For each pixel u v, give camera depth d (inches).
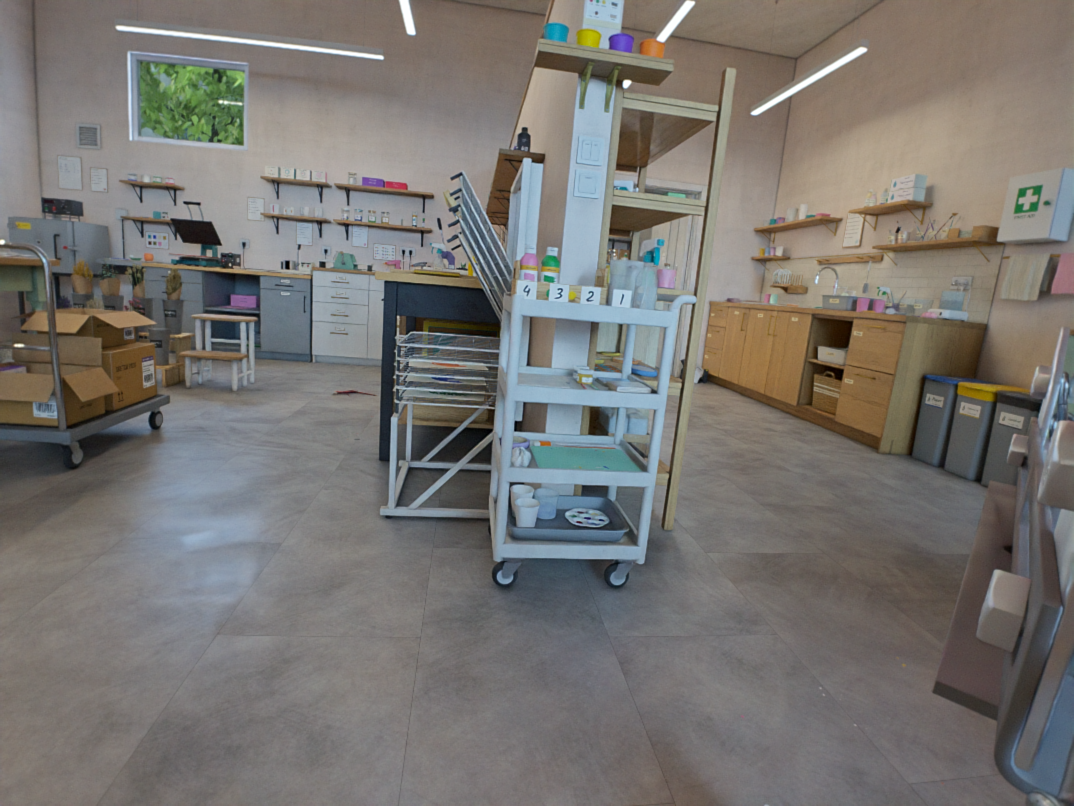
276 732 38.57
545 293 61.30
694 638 54.49
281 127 205.27
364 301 196.71
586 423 75.18
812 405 171.73
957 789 38.18
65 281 206.15
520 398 55.58
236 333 217.86
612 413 82.80
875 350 141.35
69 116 194.72
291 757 36.65
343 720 40.33
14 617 47.30
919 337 132.73
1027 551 6.66
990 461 115.32
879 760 40.54
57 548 59.43
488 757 38.31
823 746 41.63
